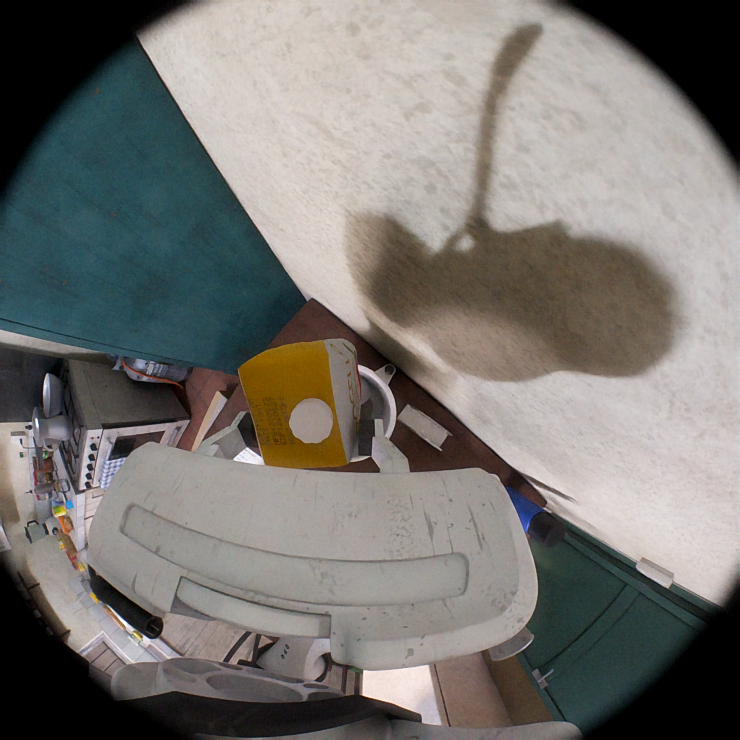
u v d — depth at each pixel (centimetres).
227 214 28.5
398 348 44.0
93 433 47.4
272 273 52.1
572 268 7.0
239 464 8.3
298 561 5.4
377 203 12.7
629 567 40.8
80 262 9.9
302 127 8.5
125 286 19.5
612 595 36.4
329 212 17.4
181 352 40.8
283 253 41.8
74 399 44.5
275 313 66.9
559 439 20.8
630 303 5.4
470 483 8.2
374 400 53.4
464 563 5.5
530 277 9.5
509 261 9.8
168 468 7.0
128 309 22.2
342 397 11.6
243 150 13.4
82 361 55.8
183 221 22.1
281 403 10.6
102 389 63.9
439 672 46.5
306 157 11.5
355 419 13.4
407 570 5.4
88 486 44.9
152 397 101.8
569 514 47.7
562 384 13.9
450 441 58.2
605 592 41.5
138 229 16.0
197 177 18.3
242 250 38.2
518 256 9.1
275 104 6.9
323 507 7.1
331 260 28.1
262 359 10.4
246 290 48.3
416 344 33.9
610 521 22.9
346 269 27.5
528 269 9.2
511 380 20.3
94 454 49.6
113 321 20.3
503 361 18.8
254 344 68.4
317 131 8.5
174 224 21.1
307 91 5.5
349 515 6.9
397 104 5.1
